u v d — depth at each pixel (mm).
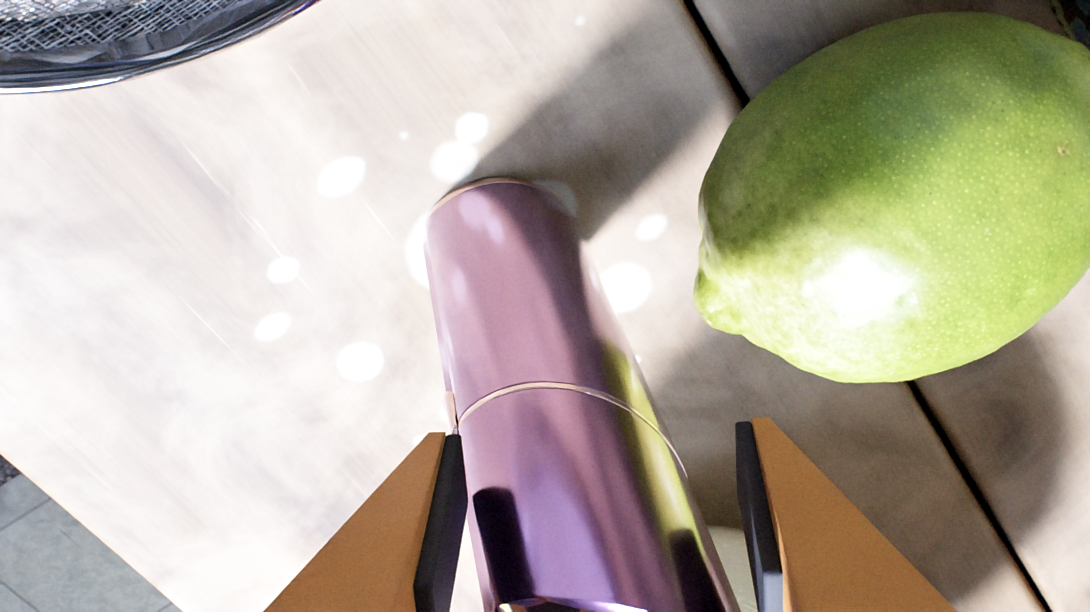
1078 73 206
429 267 234
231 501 268
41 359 245
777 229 204
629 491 163
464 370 195
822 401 279
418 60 228
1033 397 286
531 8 227
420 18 225
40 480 258
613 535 155
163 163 230
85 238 235
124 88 223
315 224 240
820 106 203
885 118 199
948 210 196
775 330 214
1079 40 239
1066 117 200
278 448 263
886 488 293
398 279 249
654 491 165
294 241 241
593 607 147
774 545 144
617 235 251
